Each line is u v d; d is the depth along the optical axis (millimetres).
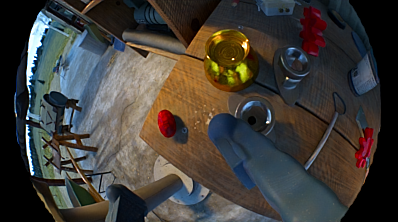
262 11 183
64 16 1699
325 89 128
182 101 199
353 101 98
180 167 180
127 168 1233
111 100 1510
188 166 177
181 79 207
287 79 127
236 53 149
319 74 135
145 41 513
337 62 120
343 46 111
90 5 223
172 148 190
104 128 1477
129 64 1512
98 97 1661
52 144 848
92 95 1759
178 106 199
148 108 1264
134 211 64
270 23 175
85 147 1295
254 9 189
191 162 177
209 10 304
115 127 1394
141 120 1268
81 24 2734
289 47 113
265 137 53
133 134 1274
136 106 1325
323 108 126
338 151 101
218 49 158
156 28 570
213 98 184
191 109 192
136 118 1296
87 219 176
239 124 71
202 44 207
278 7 153
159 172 948
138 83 1379
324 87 129
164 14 207
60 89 3284
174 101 203
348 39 101
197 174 170
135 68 1450
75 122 1944
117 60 1647
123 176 1237
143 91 1329
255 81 173
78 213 166
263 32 177
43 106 1023
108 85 1604
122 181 1232
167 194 663
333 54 124
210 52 154
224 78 160
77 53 2937
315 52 117
